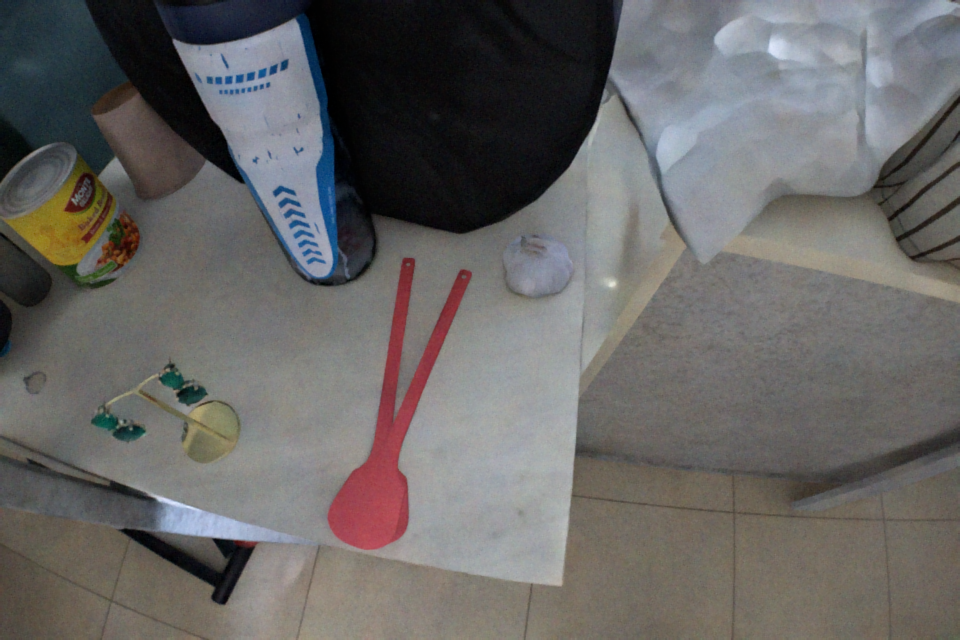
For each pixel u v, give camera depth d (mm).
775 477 950
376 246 359
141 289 338
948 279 295
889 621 819
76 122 358
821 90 265
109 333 319
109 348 312
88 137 377
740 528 958
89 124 373
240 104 191
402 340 316
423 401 299
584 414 751
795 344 443
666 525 968
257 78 182
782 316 403
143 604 853
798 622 844
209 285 340
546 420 293
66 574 865
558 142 252
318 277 323
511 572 248
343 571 919
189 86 293
